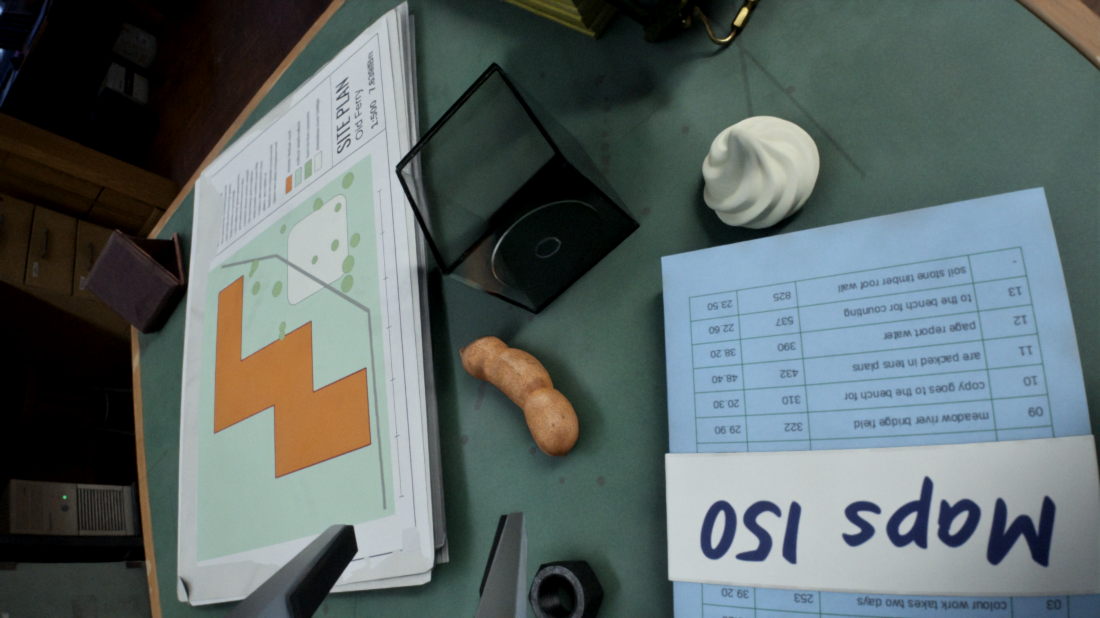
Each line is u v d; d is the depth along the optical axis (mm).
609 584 265
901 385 196
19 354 2156
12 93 2656
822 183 254
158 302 560
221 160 561
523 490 301
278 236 469
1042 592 159
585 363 299
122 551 1905
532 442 305
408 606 325
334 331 399
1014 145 214
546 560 285
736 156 237
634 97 321
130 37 3250
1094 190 195
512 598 102
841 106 257
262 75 2352
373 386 364
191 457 469
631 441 275
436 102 415
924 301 198
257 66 2407
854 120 252
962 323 190
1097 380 183
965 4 234
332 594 360
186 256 591
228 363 468
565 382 303
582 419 292
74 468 2322
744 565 210
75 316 2146
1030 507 166
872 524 191
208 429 464
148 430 555
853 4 263
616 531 269
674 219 290
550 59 363
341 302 402
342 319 397
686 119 299
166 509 502
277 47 2341
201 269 534
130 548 1777
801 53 273
